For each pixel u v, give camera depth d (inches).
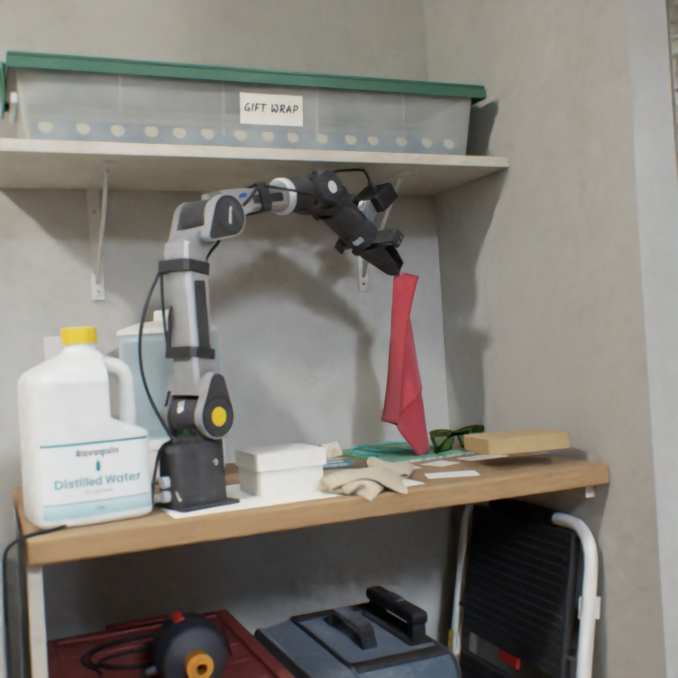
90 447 44.37
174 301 48.54
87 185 61.46
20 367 60.82
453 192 71.41
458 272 71.27
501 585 63.72
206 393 47.27
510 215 63.99
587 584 55.29
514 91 62.79
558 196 58.65
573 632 59.35
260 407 67.51
